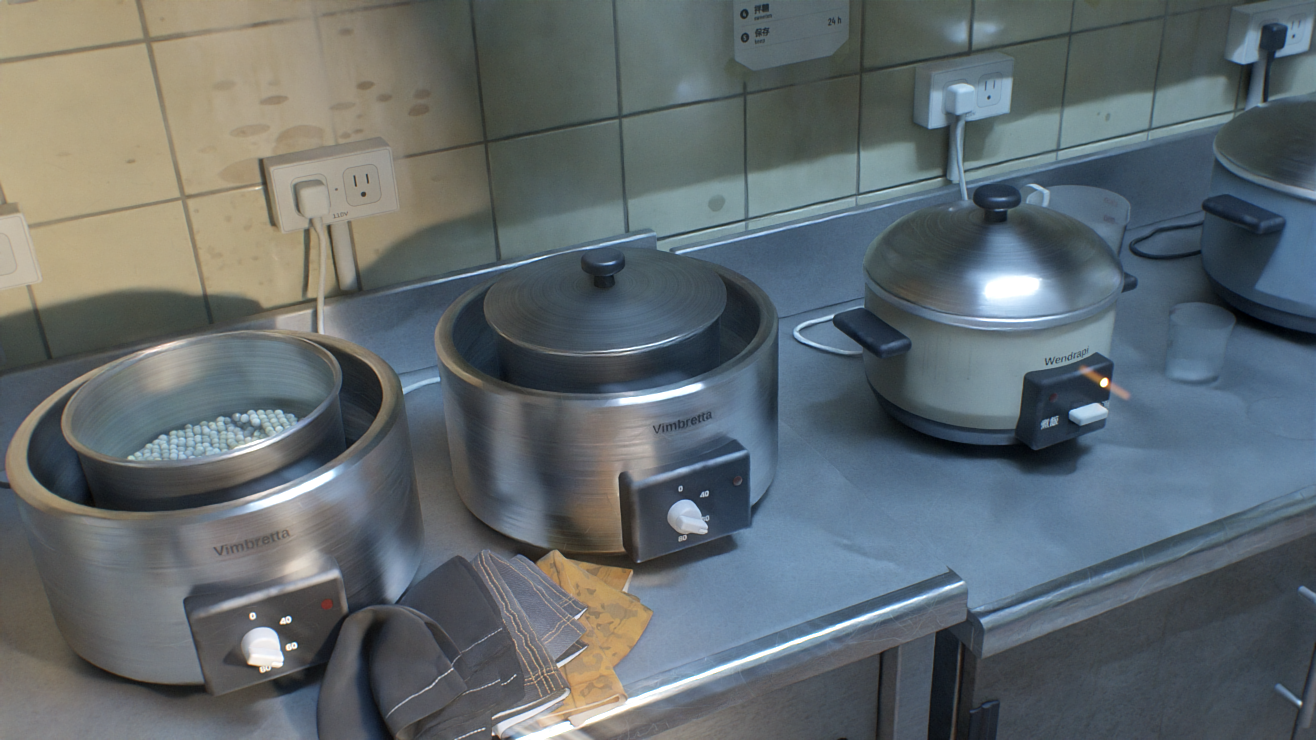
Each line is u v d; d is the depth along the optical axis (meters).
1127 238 1.811
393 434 1.040
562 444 1.073
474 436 1.121
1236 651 1.339
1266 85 1.803
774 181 1.589
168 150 1.276
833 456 1.365
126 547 0.940
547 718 0.975
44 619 1.104
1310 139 1.468
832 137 1.598
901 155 1.653
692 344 1.118
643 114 1.479
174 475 0.969
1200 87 1.822
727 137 1.535
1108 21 1.703
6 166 1.221
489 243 1.464
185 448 1.130
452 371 1.112
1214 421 1.395
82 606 0.989
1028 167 1.724
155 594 0.959
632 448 1.073
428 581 1.045
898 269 1.314
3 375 1.271
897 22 1.567
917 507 1.281
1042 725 1.249
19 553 1.187
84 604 0.986
